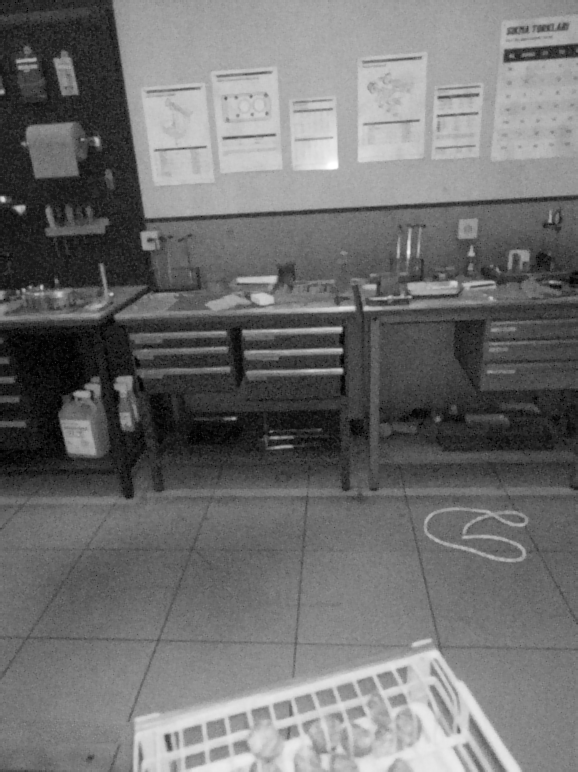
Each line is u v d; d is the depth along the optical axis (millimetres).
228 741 1025
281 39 2301
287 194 2537
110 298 2453
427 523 2217
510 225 2513
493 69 2283
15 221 2651
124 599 1908
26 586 1999
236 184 2538
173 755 1001
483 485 2456
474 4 2202
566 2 2176
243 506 2406
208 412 2983
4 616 1864
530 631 1679
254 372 2259
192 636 1736
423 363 2801
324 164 2472
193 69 2370
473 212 2504
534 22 2207
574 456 2322
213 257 2677
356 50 2295
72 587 1980
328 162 2468
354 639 1688
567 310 2091
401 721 1031
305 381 2284
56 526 2345
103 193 2567
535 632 1674
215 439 2609
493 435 2469
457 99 2332
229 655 1658
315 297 2229
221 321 2217
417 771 1004
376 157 2444
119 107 2419
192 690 1552
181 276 2726
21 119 2470
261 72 2351
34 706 1532
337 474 2616
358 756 1011
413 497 2398
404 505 2344
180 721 975
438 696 1491
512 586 1861
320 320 2183
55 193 2585
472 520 2201
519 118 2342
